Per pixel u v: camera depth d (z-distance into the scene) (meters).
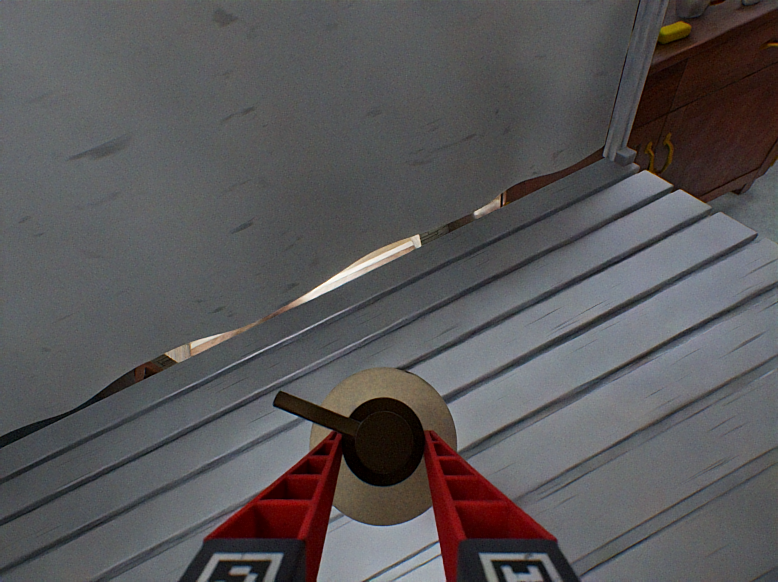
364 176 0.443
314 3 0.310
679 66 0.923
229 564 0.068
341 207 0.460
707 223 0.434
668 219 0.451
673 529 0.279
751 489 0.283
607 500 0.299
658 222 0.451
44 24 0.248
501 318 0.431
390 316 0.459
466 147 0.456
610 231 0.460
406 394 0.164
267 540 0.075
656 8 0.390
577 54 0.426
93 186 0.324
